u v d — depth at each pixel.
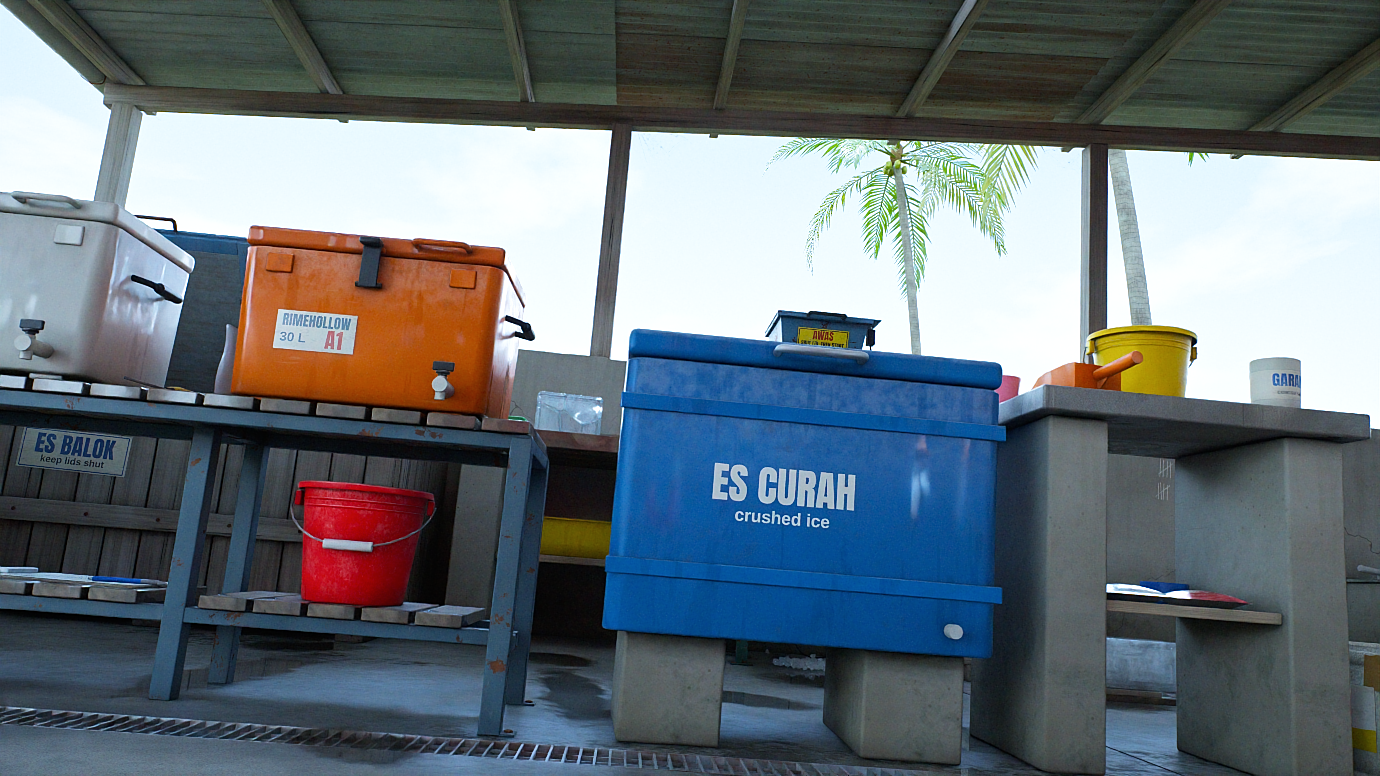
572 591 4.061
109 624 3.056
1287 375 1.975
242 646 2.753
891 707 1.795
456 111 4.426
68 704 1.682
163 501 3.118
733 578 1.749
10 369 1.762
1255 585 1.977
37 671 2.013
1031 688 1.869
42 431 3.127
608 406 4.205
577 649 3.500
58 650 2.359
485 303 1.874
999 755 1.938
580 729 1.846
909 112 4.538
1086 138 4.621
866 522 1.788
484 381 1.862
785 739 1.922
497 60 4.313
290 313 1.853
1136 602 1.870
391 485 3.178
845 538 1.780
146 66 4.408
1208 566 2.142
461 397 1.845
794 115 4.541
